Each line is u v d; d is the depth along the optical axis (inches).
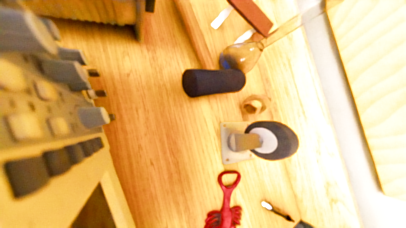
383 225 8.46
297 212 11.51
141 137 6.47
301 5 9.89
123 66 6.61
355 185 9.24
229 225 7.48
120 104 6.26
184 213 6.86
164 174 6.70
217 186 8.08
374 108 7.53
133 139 6.29
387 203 8.14
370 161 8.41
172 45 8.19
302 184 10.82
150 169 6.43
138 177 6.13
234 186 8.39
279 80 10.80
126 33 6.95
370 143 7.92
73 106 3.29
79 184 2.50
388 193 7.69
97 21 5.41
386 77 6.98
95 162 3.61
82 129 3.34
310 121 9.46
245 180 9.24
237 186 8.82
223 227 7.34
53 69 2.55
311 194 10.37
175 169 7.01
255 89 11.52
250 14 8.51
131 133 6.29
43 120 2.02
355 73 7.89
